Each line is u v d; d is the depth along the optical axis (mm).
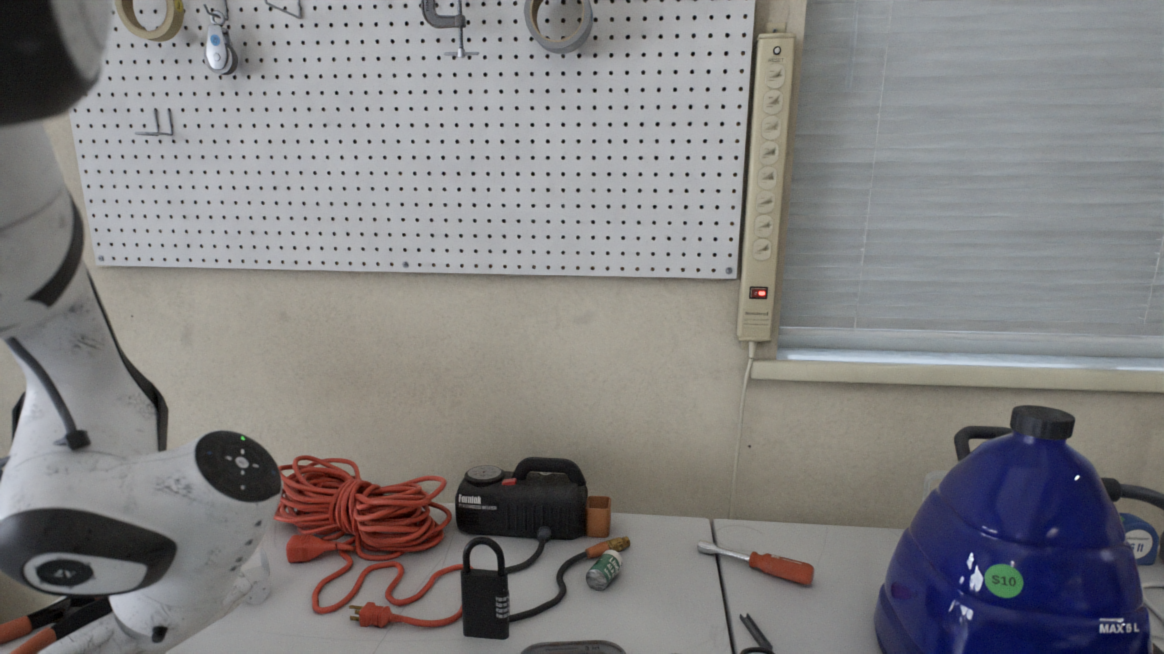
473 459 1271
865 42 1063
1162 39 1018
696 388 1187
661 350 1177
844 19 1053
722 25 1015
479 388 1233
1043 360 1155
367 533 1013
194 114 1140
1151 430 1118
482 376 1227
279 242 1180
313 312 1232
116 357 512
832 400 1165
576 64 1052
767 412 1183
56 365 486
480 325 1202
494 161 1104
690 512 1248
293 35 1090
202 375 1291
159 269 1245
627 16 1027
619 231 1109
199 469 484
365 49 1082
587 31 994
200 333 1269
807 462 1198
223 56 1071
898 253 1138
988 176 1086
